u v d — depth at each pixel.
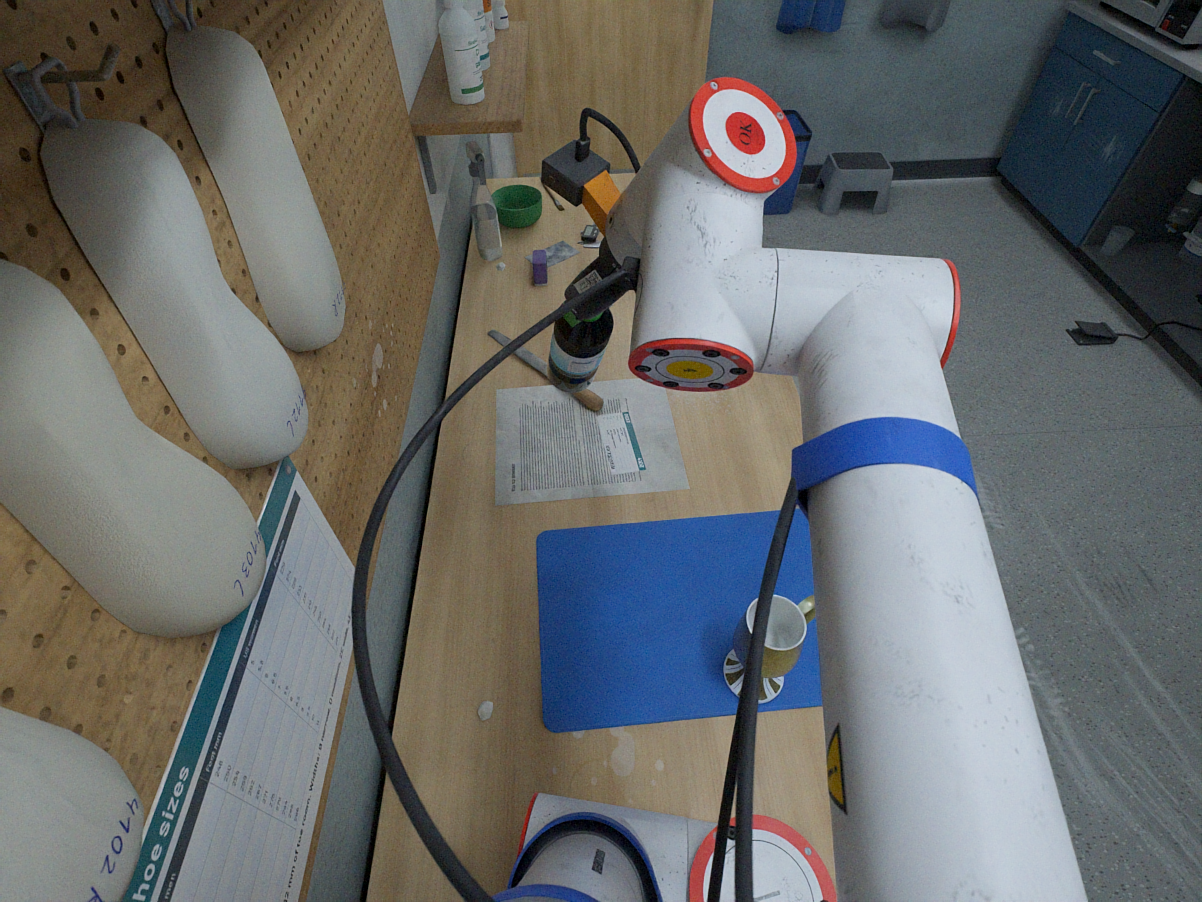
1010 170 3.369
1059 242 3.129
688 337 0.366
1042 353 2.592
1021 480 2.165
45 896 0.243
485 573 0.951
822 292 0.367
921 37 3.056
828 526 0.291
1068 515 2.067
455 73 1.084
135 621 0.349
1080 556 1.966
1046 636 1.798
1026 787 0.205
